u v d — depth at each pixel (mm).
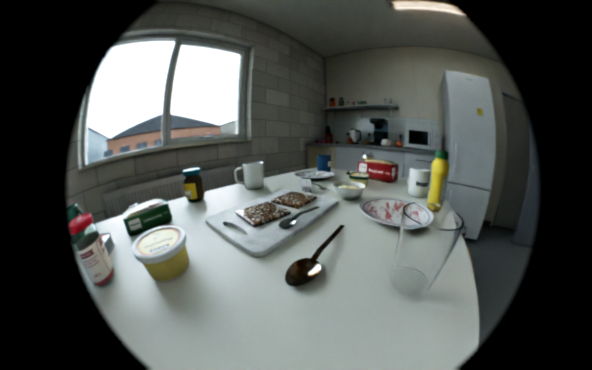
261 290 169
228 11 913
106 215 586
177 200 472
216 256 224
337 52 2152
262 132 1763
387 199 435
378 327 110
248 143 1650
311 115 2389
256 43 1363
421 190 468
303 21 1331
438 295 124
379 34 1406
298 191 537
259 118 1691
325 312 139
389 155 1707
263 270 205
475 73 919
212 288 160
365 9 950
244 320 124
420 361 55
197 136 1293
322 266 214
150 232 179
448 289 125
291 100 2009
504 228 1043
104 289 67
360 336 104
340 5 960
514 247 619
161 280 141
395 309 127
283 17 1228
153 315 88
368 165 743
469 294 99
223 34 1030
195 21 728
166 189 984
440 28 742
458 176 1166
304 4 987
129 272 130
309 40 1816
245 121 1666
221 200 483
